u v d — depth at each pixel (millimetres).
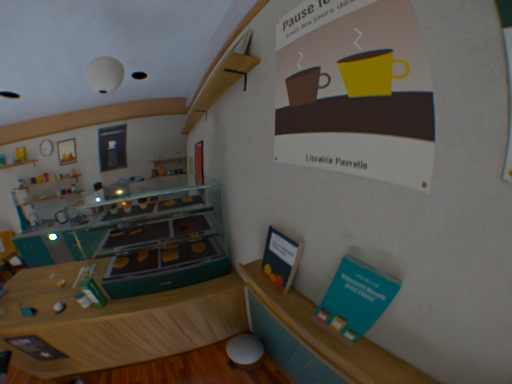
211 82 577
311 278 406
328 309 293
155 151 2115
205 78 1112
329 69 241
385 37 112
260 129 509
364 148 238
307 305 389
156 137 2053
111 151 1548
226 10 460
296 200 422
